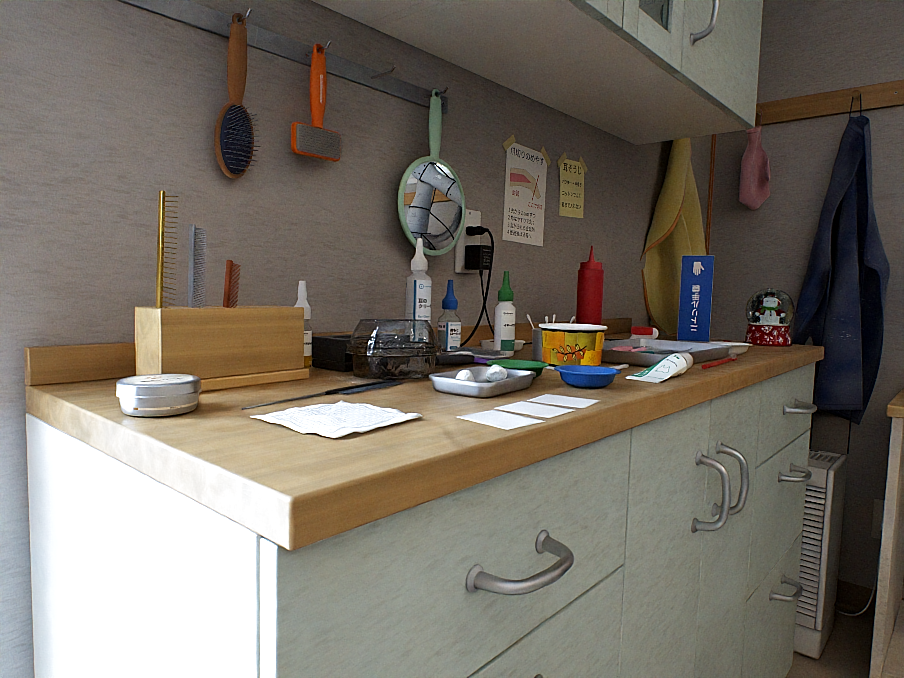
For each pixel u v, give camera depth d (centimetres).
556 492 55.8
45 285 64.7
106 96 67.8
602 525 63.4
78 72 65.6
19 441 64.0
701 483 86.0
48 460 59.3
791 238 195.2
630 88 119.5
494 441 45.5
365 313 98.5
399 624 41.3
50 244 64.8
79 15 65.2
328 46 82.9
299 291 78.1
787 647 140.0
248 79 80.3
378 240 99.4
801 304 188.0
